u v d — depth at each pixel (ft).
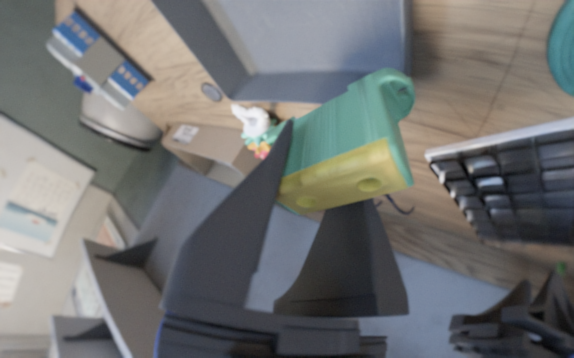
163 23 0.691
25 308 2.111
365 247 0.258
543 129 0.350
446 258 1.243
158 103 1.662
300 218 1.835
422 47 0.414
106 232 3.026
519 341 0.255
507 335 0.293
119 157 3.540
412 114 0.632
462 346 0.418
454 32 0.335
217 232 0.171
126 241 2.703
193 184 2.569
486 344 0.322
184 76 1.058
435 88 0.497
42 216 2.373
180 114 1.676
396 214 1.485
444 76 0.448
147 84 1.291
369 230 0.265
